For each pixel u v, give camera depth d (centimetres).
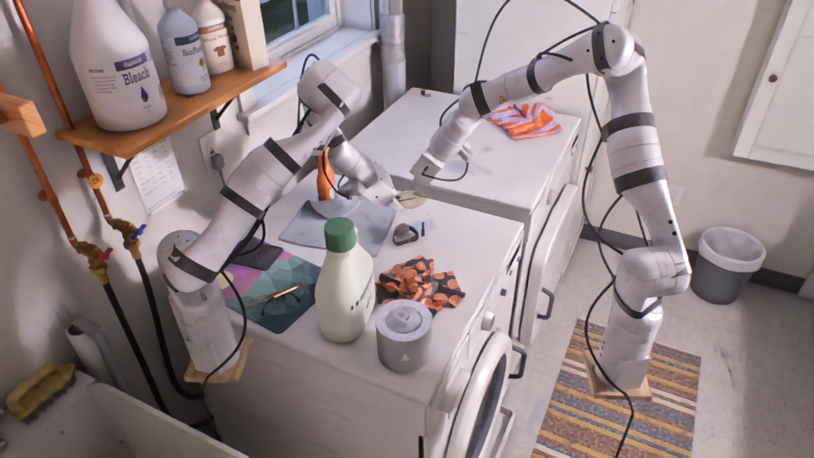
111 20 109.8
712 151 256.8
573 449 211.9
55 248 129.1
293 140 103.4
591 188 295.2
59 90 120.3
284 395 143.6
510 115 216.8
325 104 103.0
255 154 102.7
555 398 230.1
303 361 129.5
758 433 216.1
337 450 147.7
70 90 122.5
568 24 204.6
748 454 209.3
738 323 261.2
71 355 140.7
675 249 98.1
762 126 227.5
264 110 175.9
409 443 128.4
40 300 129.1
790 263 269.3
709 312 267.1
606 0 194.4
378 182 144.3
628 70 105.0
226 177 175.5
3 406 127.7
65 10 117.0
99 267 130.2
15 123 80.7
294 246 157.1
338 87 102.5
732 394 230.4
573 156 227.5
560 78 109.9
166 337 170.0
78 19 108.5
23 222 120.7
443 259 151.2
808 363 242.0
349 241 118.8
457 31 225.5
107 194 137.9
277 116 188.4
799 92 215.1
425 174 135.5
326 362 125.1
